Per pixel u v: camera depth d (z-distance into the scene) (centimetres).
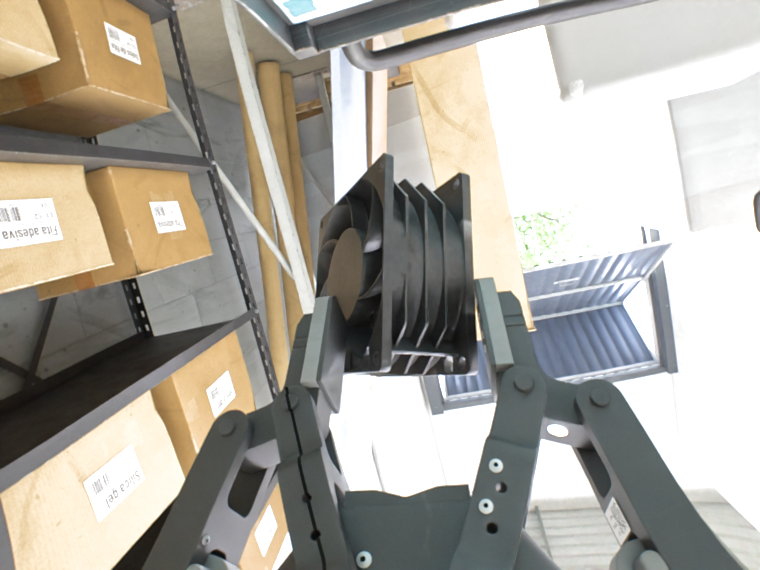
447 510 10.3
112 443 82.3
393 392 559.9
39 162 79.1
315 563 9.4
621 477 9.9
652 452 10.2
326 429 14.0
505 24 45.9
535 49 315.0
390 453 409.0
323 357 14.2
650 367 777.3
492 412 829.4
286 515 10.3
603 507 11.4
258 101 144.6
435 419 844.9
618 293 837.9
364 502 10.9
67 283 103.0
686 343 700.9
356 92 171.2
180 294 180.2
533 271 671.7
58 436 66.5
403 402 612.7
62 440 67.0
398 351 15.2
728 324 564.9
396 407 557.9
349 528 10.4
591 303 876.6
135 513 83.1
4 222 70.3
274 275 212.3
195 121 137.1
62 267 80.3
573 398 12.1
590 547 741.2
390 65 48.5
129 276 101.8
